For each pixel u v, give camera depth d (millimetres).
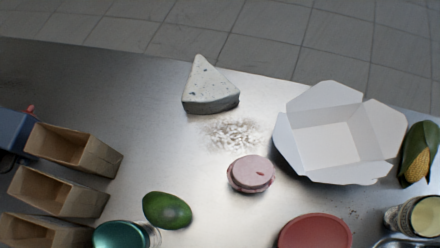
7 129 479
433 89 1492
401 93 1483
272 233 518
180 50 1571
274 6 1675
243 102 601
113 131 584
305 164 558
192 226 523
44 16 1694
